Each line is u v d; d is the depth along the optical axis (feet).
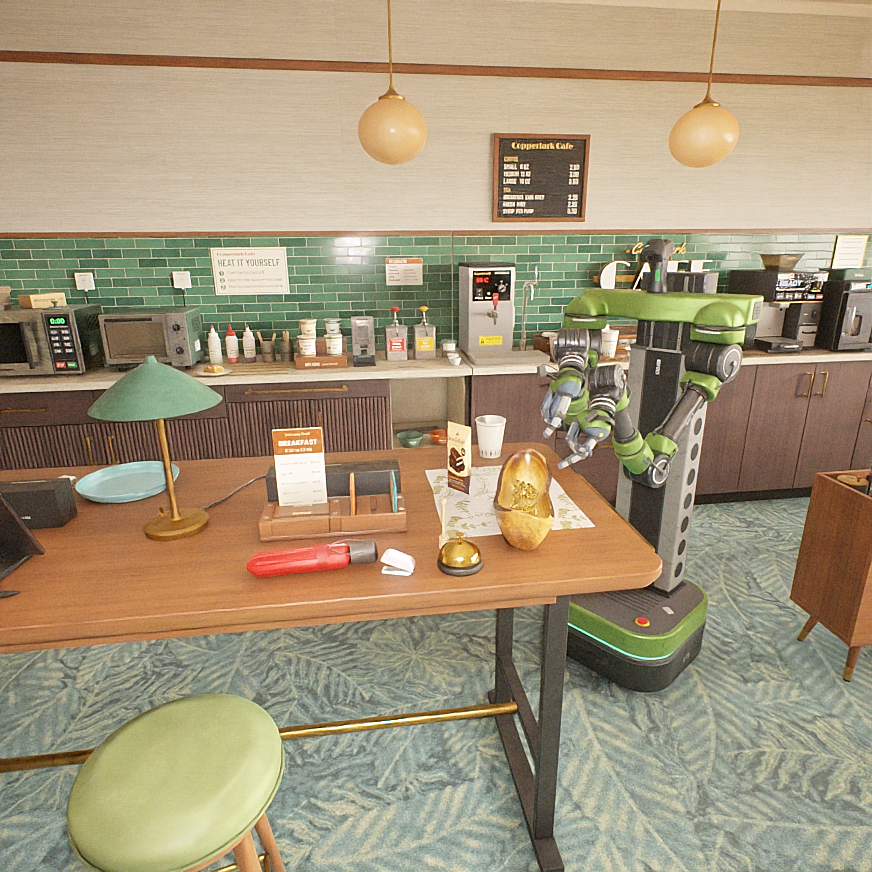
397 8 9.764
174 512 4.229
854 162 11.644
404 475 5.226
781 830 5.129
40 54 9.226
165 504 4.675
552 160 10.790
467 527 4.237
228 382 9.202
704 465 11.045
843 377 10.878
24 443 9.196
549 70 10.306
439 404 11.935
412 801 5.430
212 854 2.946
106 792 3.078
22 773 5.759
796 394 10.850
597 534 4.123
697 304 5.688
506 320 10.429
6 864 4.905
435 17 9.880
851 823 5.185
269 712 6.490
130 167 9.934
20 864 4.904
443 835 5.113
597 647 6.778
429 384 11.776
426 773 5.718
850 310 11.128
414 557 3.838
